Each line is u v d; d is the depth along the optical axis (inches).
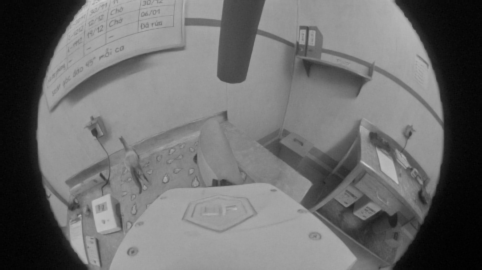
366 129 25.93
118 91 13.78
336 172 44.17
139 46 12.08
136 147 19.22
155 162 15.79
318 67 36.54
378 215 14.74
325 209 28.91
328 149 45.88
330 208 28.68
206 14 16.25
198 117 30.57
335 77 32.48
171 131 23.92
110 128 15.10
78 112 6.90
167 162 16.12
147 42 12.73
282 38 32.96
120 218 8.08
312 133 51.22
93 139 11.90
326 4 16.18
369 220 17.15
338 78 31.59
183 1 10.86
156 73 18.07
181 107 25.99
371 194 12.21
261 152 23.17
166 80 20.37
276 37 31.26
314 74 39.49
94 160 12.81
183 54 19.57
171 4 10.06
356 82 25.86
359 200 24.23
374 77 18.45
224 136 10.80
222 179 6.07
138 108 18.77
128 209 8.23
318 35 24.08
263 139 58.96
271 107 50.14
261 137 57.20
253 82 36.51
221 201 2.57
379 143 17.99
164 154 17.46
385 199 8.34
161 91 20.83
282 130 66.87
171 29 14.14
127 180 11.75
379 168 12.00
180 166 15.80
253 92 38.85
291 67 45.18
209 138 9.72
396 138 15.37
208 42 21.20
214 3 15.01
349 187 25.43
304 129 54.44
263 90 41.47
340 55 26.30
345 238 20.53
